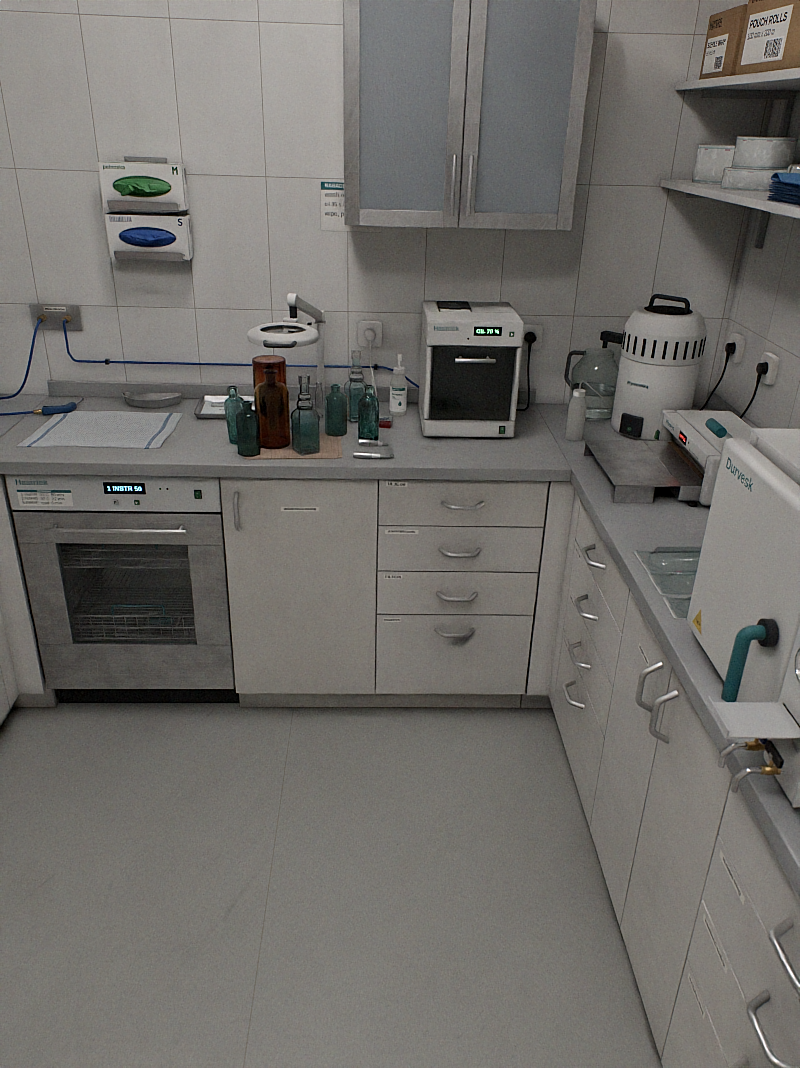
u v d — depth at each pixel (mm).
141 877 2171
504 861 2245
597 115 2527
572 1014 1870
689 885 1536
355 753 2609
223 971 1941
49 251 2656
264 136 2527
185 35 2408
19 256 2661
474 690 2721
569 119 2239
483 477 2366
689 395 2548
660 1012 1684
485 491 2408
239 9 2384
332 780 2501
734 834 1350
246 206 2612
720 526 1430
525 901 2133
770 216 2529
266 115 2502
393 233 2659
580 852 2280
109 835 2294
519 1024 1846
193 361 2823
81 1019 1834
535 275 2728
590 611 2227
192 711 2773
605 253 2704
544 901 2135
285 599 2549
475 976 1945
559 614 2587
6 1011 1848
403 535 2463
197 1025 1827
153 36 2408
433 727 2730
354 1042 1801
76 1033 1807
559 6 2132
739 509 1358
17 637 2583
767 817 1198
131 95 2471
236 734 2676
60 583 2512
